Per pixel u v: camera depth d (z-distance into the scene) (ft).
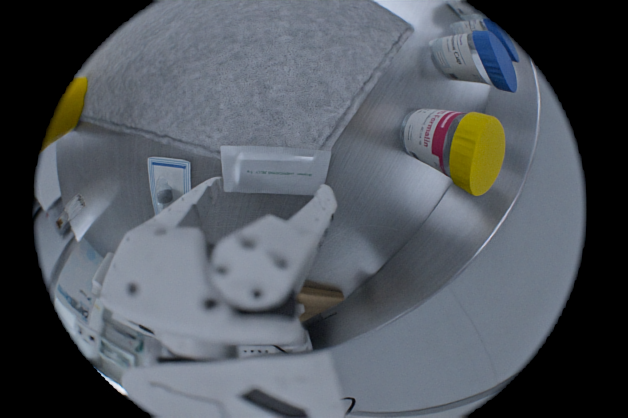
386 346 0.689
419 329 0.580
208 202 0.284
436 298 0.589
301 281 0.214
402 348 0.593
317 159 0.390
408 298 0.591
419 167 0.481
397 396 0.359
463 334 0.356
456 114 0.226
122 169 0.288
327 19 0.180
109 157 0.247
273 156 0.370
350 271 0.755
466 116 0.196
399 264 0.709
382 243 0.673
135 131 0.244
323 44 0.232
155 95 0.213
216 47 0.190
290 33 0.203
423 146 0.325
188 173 0.360
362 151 0.421
